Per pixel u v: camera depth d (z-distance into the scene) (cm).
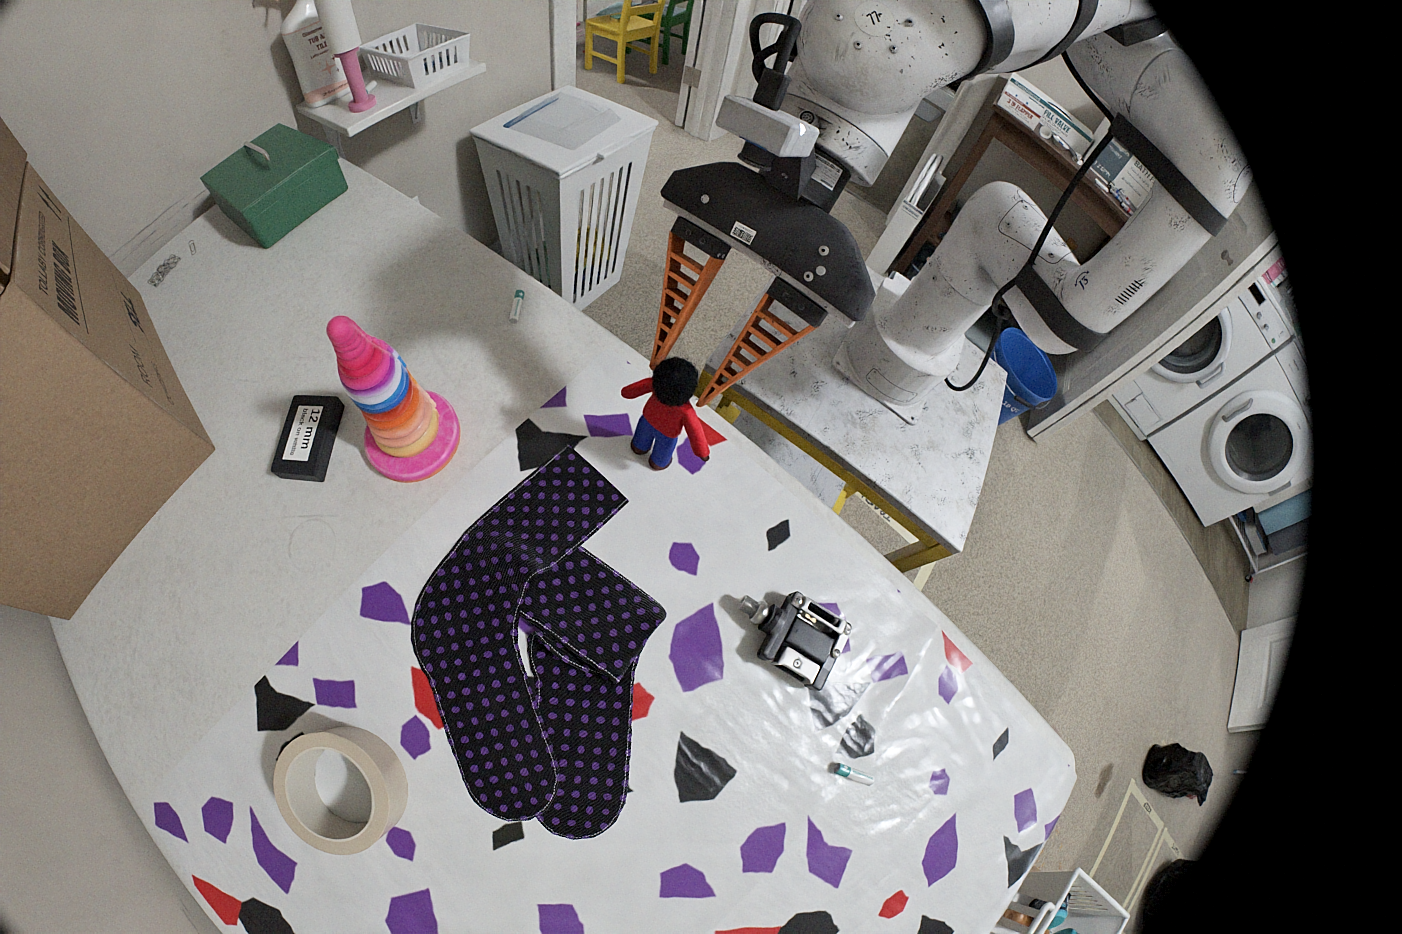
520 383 48.8
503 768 35.0
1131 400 127.9
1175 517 115.8
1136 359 79.4
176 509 43.5
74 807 24.8
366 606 40.2
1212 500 102.3
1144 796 73.8
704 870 31.5
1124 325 88.7
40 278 23.3
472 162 109.9
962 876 28.4
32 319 21.4
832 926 28.2
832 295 24.7
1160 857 59.0
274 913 28.2
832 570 41.4
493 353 50.3
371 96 62.6
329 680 37.6
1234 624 91.3
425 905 30.1
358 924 28.8
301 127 70.6
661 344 33.7
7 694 25.8
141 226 58.6
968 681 36.5
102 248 54.5
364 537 42.7
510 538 41.8
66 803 24.3
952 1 10.7
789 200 24.2
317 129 73.5
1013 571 112.1
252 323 52.8
